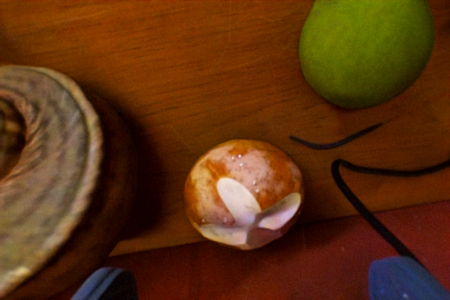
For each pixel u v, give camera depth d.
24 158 0.113
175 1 0.145
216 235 0.185
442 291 0.063
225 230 0.180
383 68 0.114
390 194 0.248
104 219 0.131
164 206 0.234
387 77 0.117
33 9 0.142
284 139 0.203
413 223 0.248
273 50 0.164
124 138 0.145
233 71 0.170
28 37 0.149
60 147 0.120
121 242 0.257
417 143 0.216
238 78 0.172
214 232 0.184
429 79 0.184
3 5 0.140
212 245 0.264
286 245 0.250
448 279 0.201
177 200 0.231
